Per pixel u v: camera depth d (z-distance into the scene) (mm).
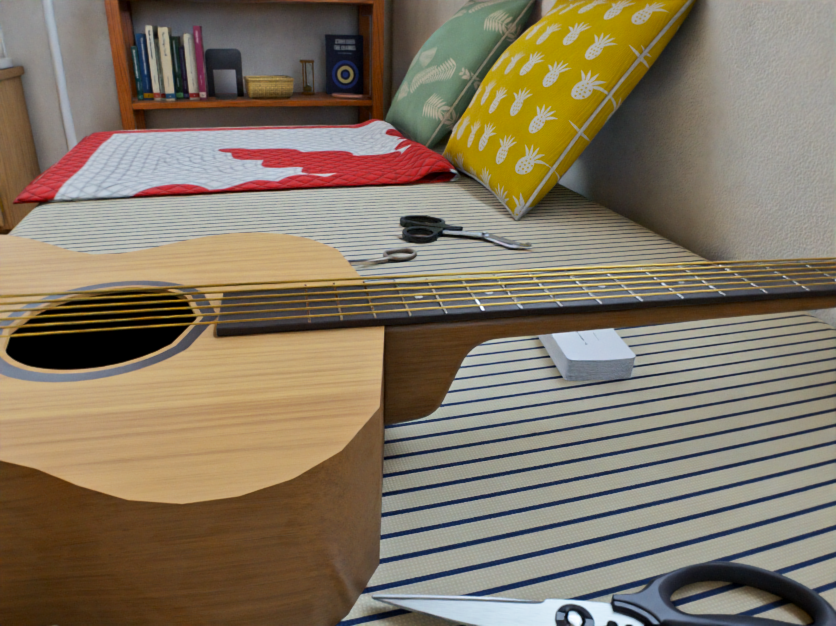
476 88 1279
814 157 657
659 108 903
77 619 258
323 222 823
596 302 358
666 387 469
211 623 234
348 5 2268
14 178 1940
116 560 225
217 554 219
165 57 1966
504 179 895
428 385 359
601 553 316
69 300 329
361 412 258
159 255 419
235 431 243
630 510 346
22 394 260
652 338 544
